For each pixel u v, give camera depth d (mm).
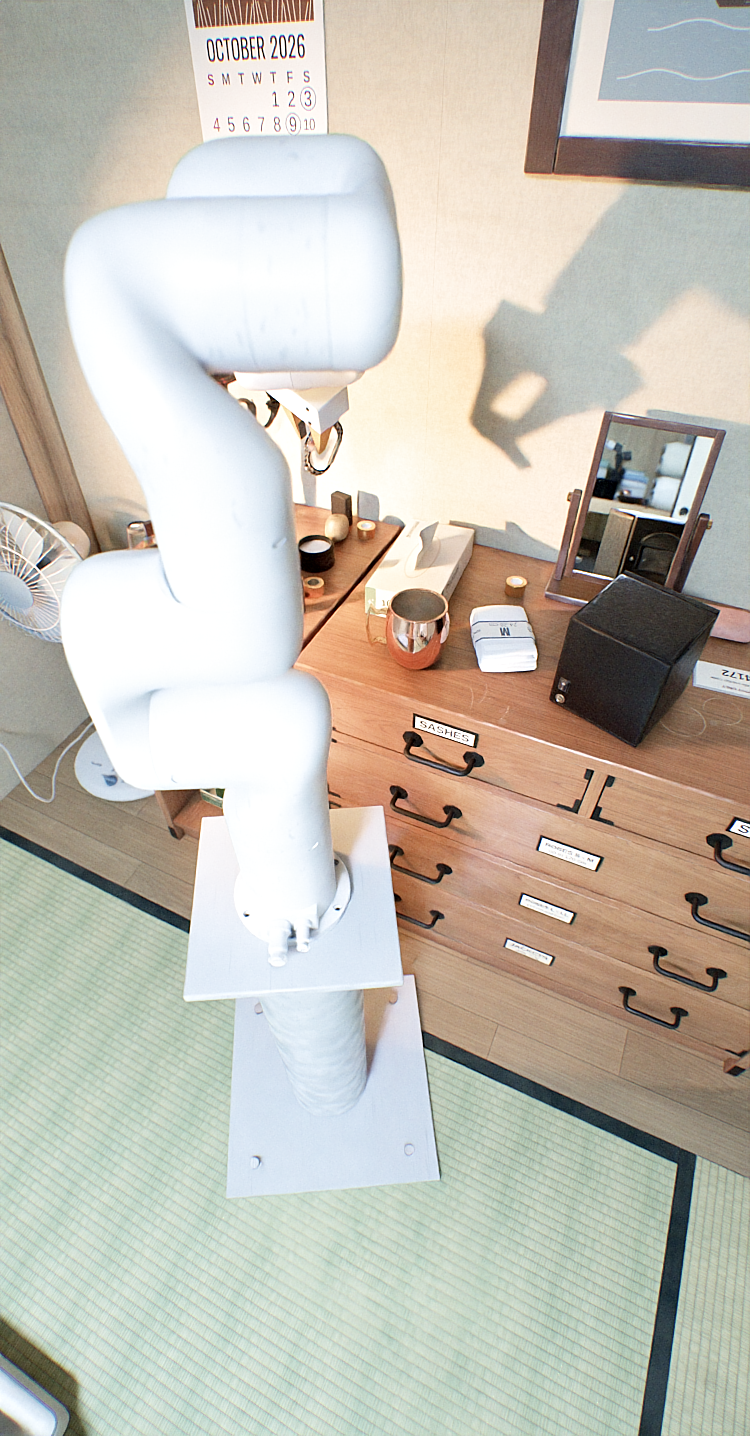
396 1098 1208
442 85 777
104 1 865
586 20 678
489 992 1360
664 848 894
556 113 734
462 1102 1214
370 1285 1024
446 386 1030
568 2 668
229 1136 1166
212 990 636
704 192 740
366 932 678
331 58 805
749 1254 1039
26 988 1373
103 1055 1278
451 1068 1257
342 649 979
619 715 822
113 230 305
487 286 908
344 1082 1050
